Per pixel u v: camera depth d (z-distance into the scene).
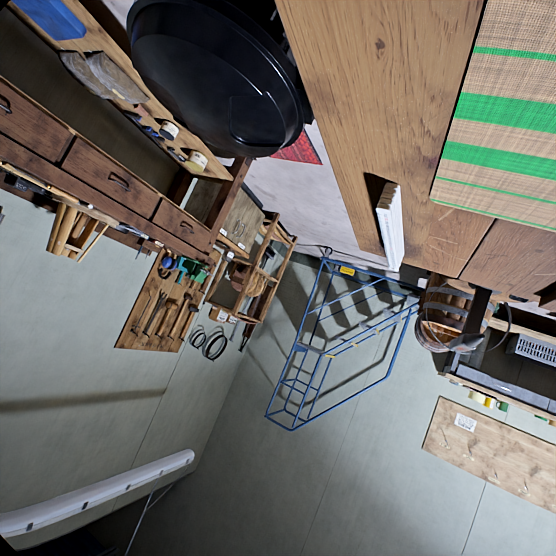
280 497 3.827
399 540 3.322
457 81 0.204
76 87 1.684
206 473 4.208
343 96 0.258
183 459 2.548
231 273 3.364
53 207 1.747
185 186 2.430
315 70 0.244
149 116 1.761
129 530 4.341
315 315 4.317
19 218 1.640
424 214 0.392
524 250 0.374
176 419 3.506
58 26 1.222
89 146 1.284
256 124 0.727
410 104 0.238
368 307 4.112
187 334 3.219
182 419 3.613
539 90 0.185
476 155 0.257
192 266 2.096
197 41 0.567
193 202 2.625
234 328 4.035
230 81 0.615
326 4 0.191
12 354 1.808
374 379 3.850
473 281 0.544
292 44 0.229
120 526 4.401
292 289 4.532
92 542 4.389
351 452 3.710
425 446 3.469
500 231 0.356
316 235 3.495
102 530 4.474
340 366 4.025
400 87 0.227
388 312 3.371
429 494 3.349
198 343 3.382
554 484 3.016
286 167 2.221
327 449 3.805
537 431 3.194
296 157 2.005
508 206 0.303
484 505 3.170
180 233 1.890
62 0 1.108
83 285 2.072
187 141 1.882
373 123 0.275
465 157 0.264
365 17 0.189
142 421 3.008
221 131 0.773
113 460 2.815
